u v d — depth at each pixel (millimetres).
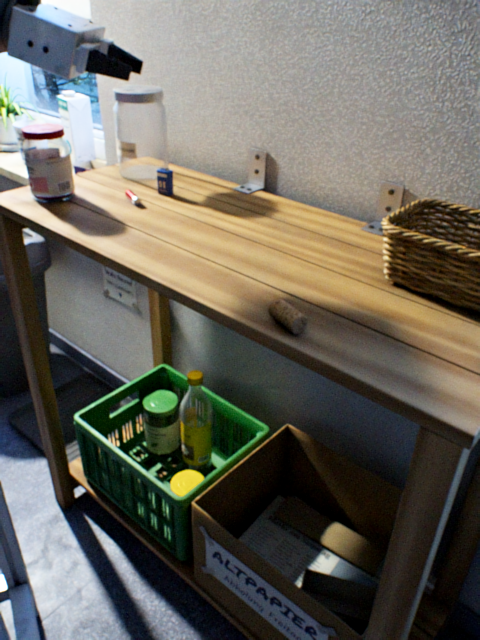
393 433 1084
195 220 916
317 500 1224
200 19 1011
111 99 1267
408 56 790
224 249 822
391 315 670
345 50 849
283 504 1186
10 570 1041
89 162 1539
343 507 1174
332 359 590
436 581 1092
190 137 1144
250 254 809
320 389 1174
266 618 981
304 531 1137
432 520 567
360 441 1154
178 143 1175
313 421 1229
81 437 1260
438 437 522
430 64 774
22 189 1029
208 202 990
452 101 773
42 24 728
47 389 1200
